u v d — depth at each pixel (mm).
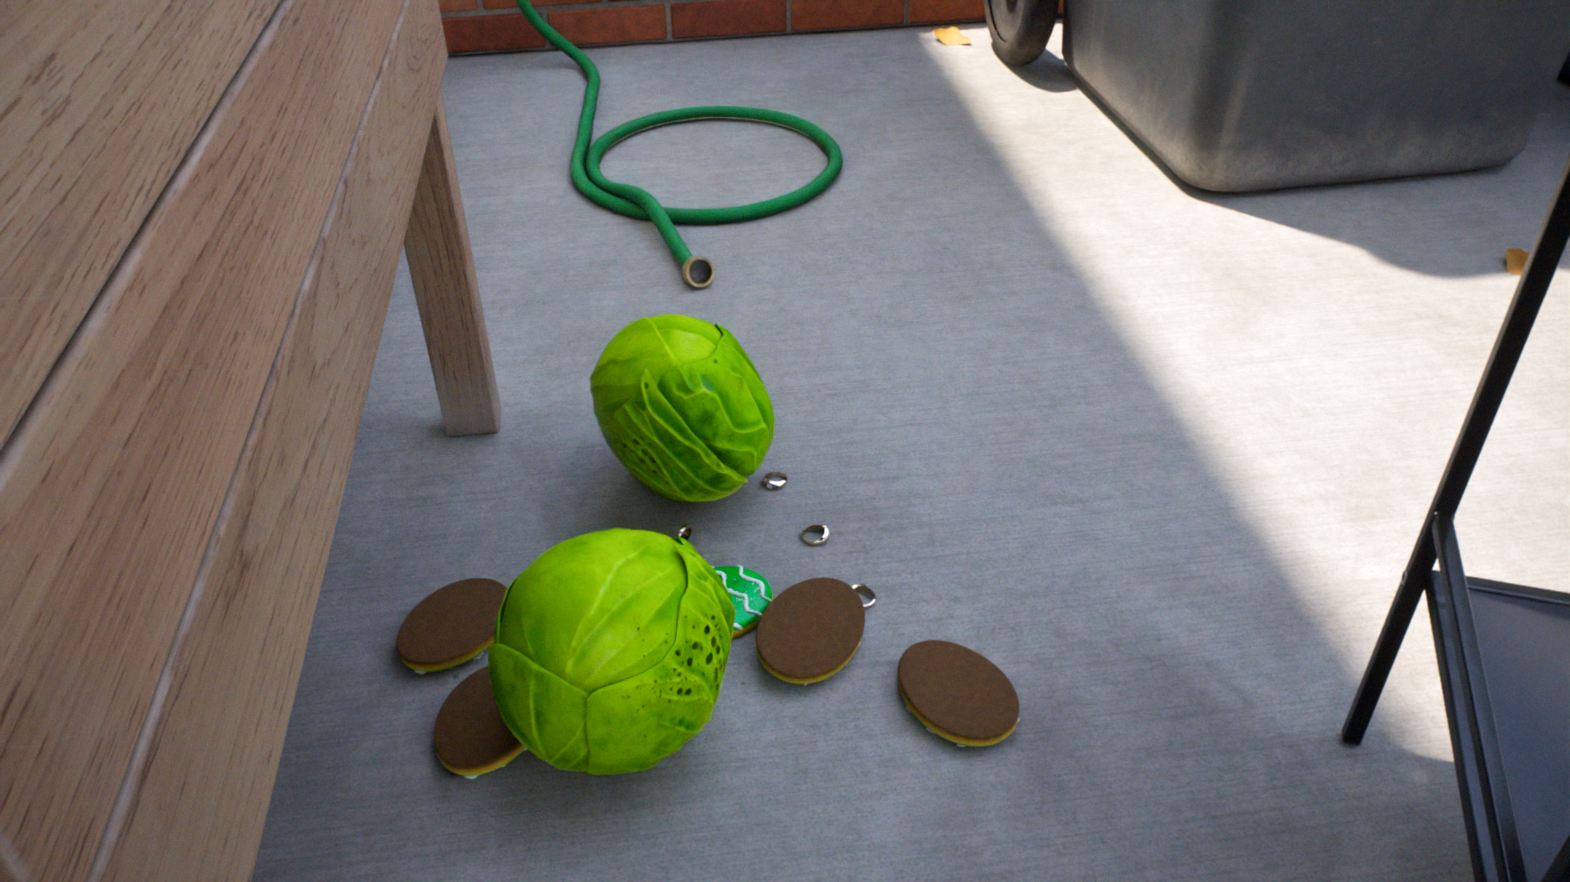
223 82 410
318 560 468
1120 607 958
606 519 1056
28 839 246
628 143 1703
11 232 262
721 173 1617
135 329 321
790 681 891
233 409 390
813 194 1539
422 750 860
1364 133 1485
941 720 851
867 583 986
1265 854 779
